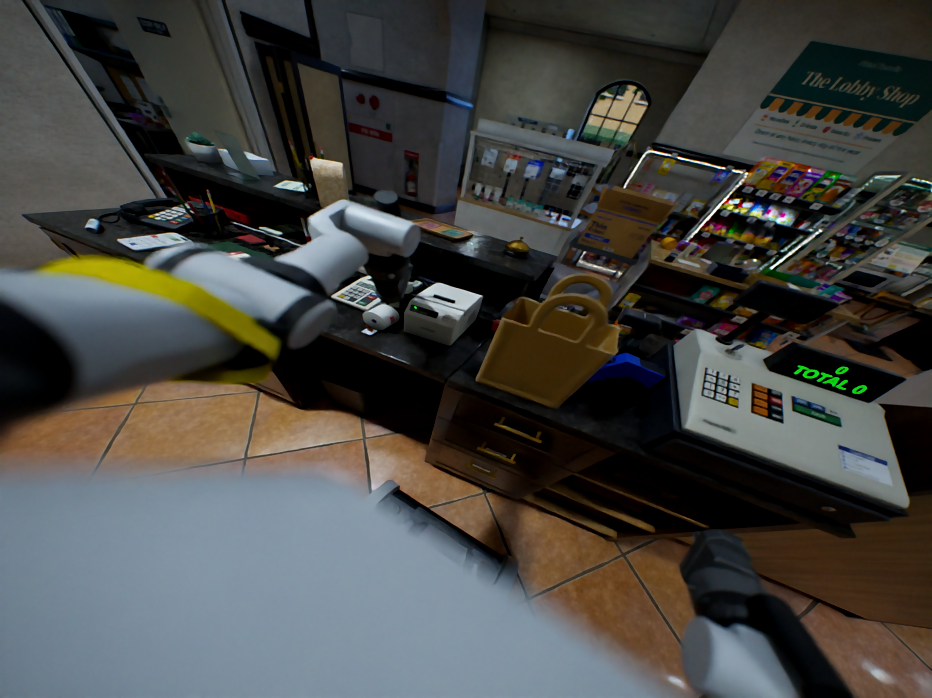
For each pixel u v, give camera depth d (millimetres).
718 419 540
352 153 4427
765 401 574
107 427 1146
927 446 586
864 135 2559
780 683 234
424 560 57
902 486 494
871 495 486
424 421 1461
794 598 1139
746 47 2452
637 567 1117
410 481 1209
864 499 490
